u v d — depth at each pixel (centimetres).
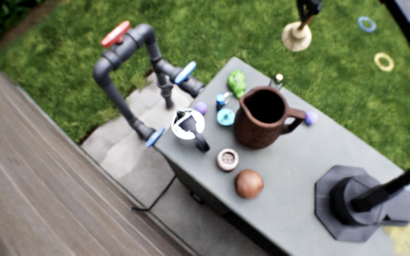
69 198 57.5
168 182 137.2
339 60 163.3
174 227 128.8
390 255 57.9
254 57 168.5
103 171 139.7
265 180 65.5
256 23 177.8
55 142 107.1
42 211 40.0
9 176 40.5
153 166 140.6
